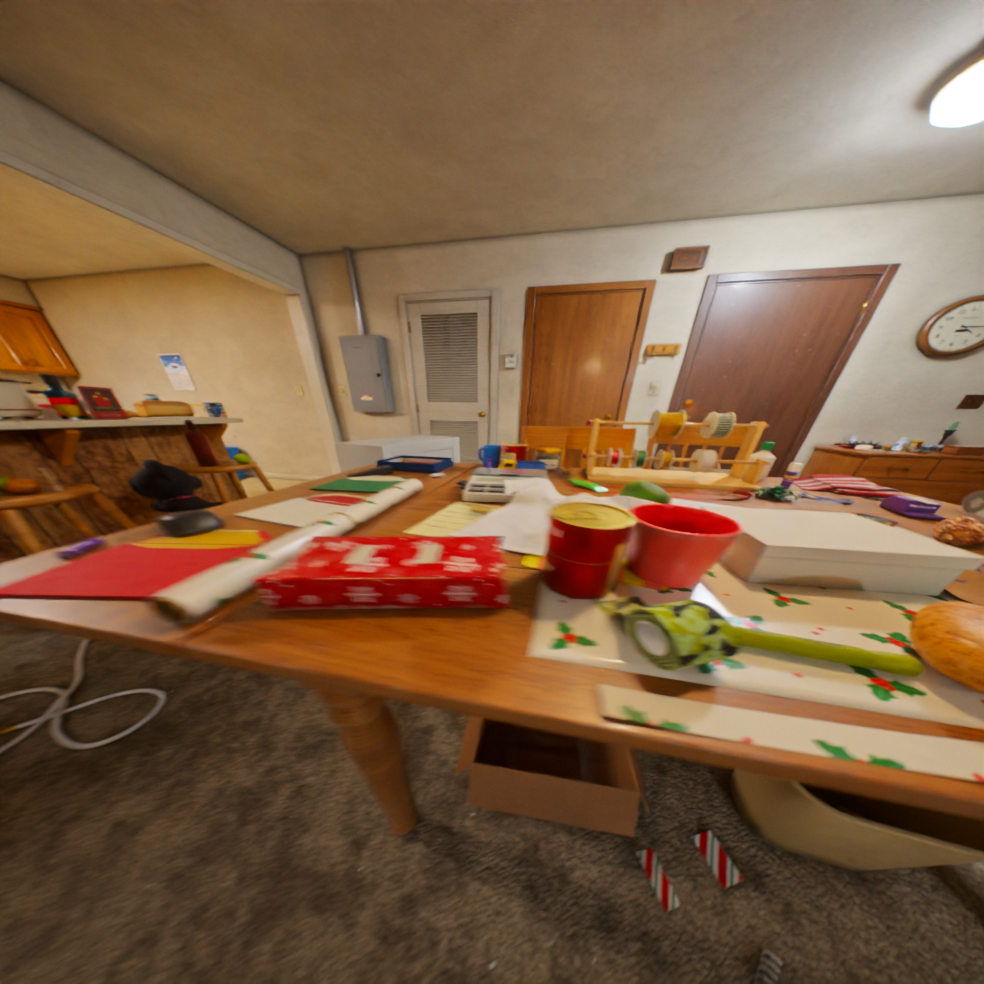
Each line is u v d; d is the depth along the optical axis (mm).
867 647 251
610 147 1359
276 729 769
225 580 286
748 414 2300
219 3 895
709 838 577
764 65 1032
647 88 1110
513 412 2632
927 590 323
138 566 355
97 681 894
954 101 1062
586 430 1064
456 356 2520
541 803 548
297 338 2575
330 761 701
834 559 316
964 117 1098
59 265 2595
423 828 591
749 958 454
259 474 1738
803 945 466
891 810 546
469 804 568
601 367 2336
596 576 293
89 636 269
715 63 1028
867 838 457
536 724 196
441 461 961
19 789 641
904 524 544
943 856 430
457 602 289
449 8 898
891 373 2026
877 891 521
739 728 185
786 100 1145
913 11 889
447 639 254
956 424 2030
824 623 280
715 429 798
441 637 256
